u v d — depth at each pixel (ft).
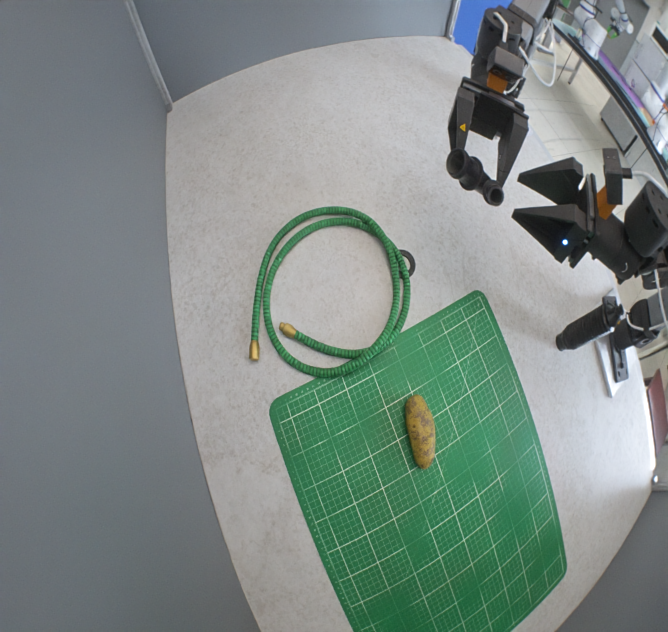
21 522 0.243
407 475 1.367
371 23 2.300
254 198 1.833
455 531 1.268
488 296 1.640
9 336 0.370
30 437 0.376
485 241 1.747
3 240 0.362
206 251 1.729
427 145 1.976
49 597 0.214
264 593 1.187
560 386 1.471
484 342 1.554
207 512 1.225
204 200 1.843
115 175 1.122
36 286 0.511
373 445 1.414
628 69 3.744
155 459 0.971
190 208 1.829
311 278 1.670
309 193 1.837
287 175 1.883
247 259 1.708
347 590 1.194
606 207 0.695
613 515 1.150
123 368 0.942
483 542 1.236
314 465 1.388
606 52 7.559
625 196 5.236
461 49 2.510
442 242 1.738
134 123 1.405
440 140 1.999
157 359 1.262
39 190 0.531
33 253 0.504
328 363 1.538
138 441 0.897
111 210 1.057
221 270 1.691
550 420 1.415
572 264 0.900
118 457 0.742
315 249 1.721
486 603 1.113
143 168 1.509
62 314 0.628
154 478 0.913
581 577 1.050
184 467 1.185
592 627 0.673
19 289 0.430
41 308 0.525
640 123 2.942
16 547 0.192
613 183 0.591
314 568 1.238
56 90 0.558
